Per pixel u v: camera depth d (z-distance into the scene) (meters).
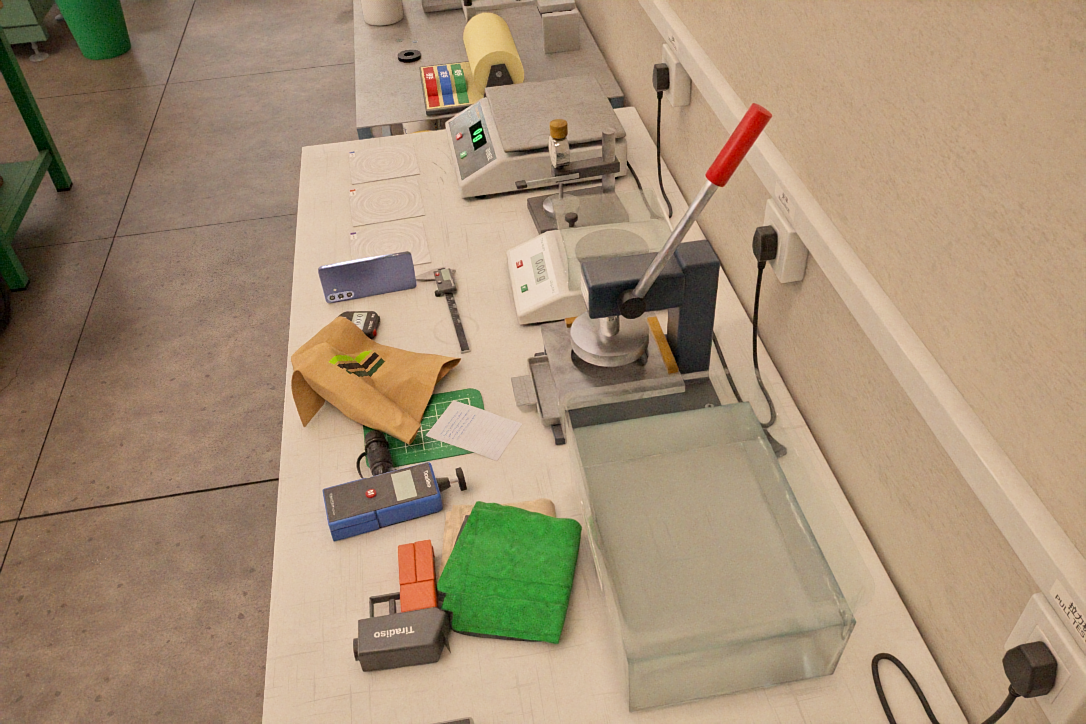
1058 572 0.739
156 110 3.965
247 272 3.012
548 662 1.027
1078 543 0.749
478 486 1.227
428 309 1.523
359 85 2.195
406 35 2.413
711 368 1.381
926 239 0.915
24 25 4.336
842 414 1.182
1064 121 0.693
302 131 3.751
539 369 1.373
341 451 1.288
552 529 1.099
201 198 3.385
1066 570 0.735
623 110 2.031
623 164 1.774
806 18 1.116
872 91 0.980
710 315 1.249
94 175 3.555
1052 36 0.692
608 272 1.201
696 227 1.669
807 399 1.295
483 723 0.977
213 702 1.868
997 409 0.835
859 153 1.030
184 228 3.237
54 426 2.504
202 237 3.185
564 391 1.252
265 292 2.923
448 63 2.237
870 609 1.058
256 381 2.603
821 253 1.111
